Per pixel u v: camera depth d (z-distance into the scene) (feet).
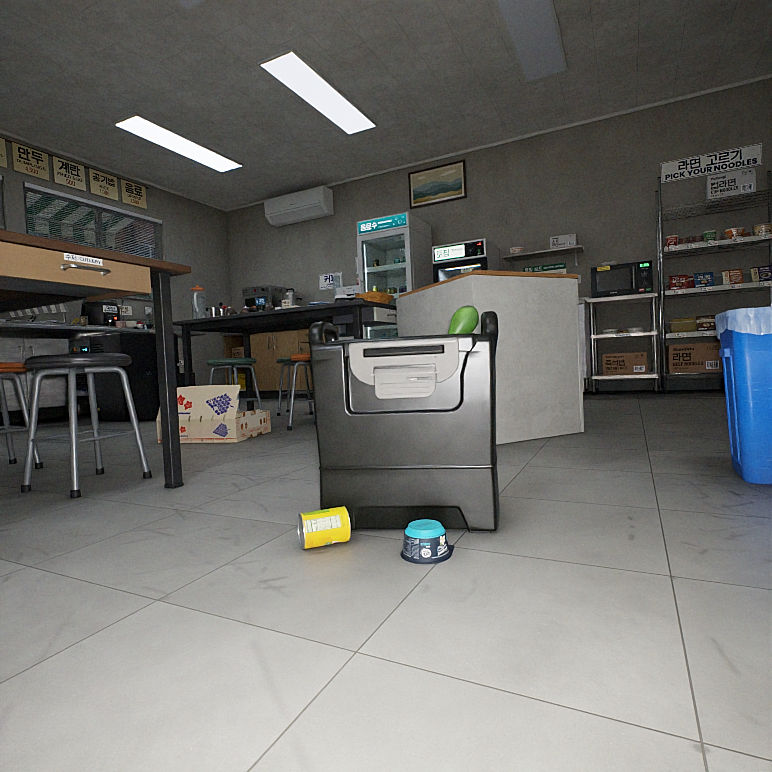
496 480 3.646
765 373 4.391
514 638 2.221
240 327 12.810
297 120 15.158
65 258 4.263
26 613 2.678
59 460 7.610
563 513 3.932
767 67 13.480
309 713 1.803
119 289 4.712
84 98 13.411
